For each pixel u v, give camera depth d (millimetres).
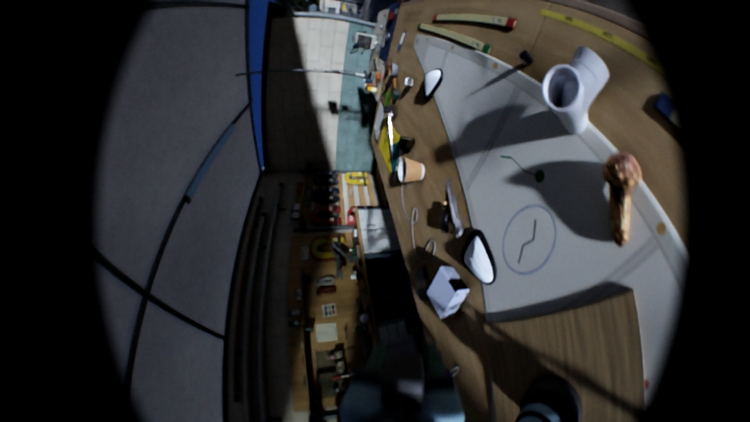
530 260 327
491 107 411
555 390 177
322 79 2374
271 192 2909
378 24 1479
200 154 1077
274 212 2575
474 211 517
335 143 3306
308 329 1777
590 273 182
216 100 1170
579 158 200
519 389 289
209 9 575
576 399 138
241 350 1406
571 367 178
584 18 105
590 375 133
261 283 1912
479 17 362
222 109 1343
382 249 2279
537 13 197
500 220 420
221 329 1343
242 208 2262
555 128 243
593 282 174
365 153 3692
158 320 457
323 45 1997
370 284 2522
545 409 164
